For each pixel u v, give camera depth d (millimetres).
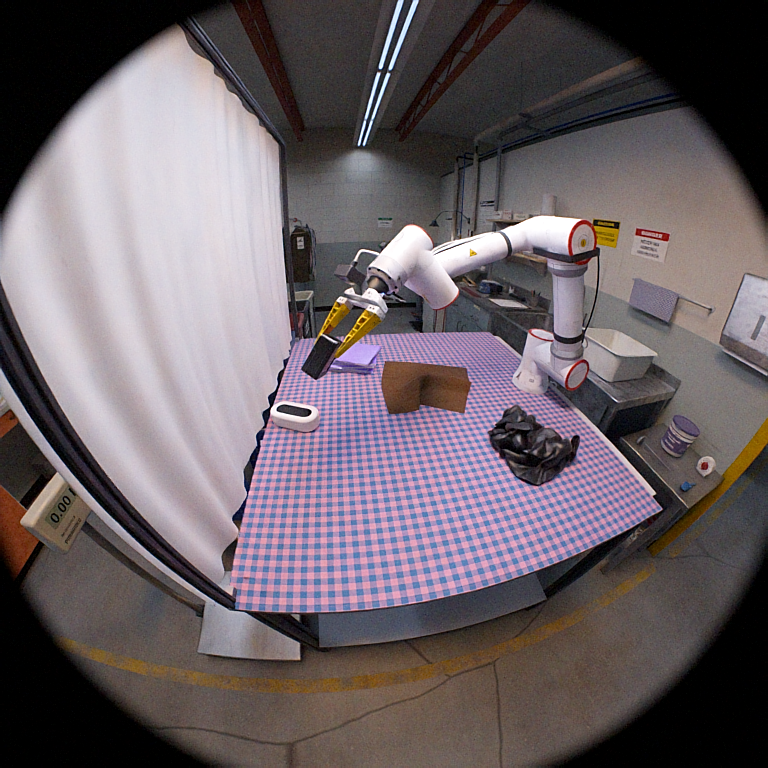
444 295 581
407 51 1100
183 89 236
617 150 1001
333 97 2176
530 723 533
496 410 862
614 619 815
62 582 760
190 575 265
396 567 447
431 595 397
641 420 1243
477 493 591
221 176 461
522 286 2376
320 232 4056
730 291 645
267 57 1060
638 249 1105
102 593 810
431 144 3460
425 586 413
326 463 671
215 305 515
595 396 1048
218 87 338
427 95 2129
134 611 800
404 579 426
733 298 637
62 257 145
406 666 802
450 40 1157
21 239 97
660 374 1089
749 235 496
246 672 716
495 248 648
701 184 626
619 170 1048
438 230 4307
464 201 3204
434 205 4057
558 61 1117
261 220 759
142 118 188
